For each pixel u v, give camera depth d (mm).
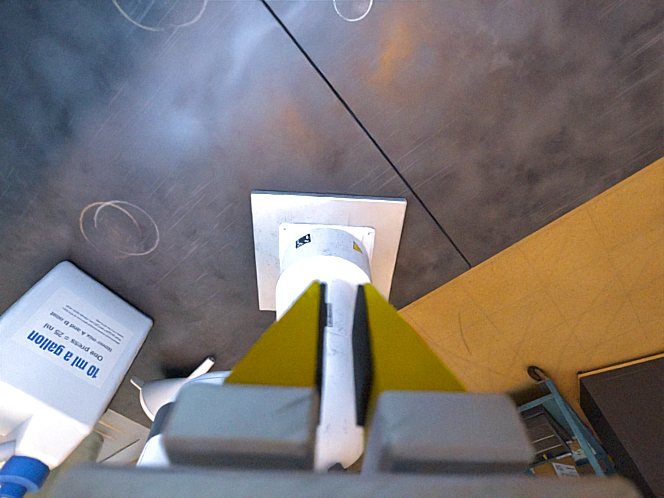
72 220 493
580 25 361
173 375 683
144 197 473
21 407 397
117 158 443
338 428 280
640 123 416
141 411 753
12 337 414
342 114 413
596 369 2067
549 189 464
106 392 470
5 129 422
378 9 356
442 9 355
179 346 637
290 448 53
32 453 395
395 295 567
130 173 454
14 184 462
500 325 1862
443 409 59
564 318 1833
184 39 371
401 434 56
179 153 439
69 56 379
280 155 441
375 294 93
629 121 415
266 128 422
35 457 397
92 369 469
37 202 477
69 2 351
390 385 68
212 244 514
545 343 1940
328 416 282
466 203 476
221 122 419
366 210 469
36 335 436
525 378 2111
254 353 73
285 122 419
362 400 79
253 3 353
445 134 425
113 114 413
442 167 449
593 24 360
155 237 508
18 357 410
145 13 357
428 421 58
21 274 547
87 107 408
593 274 1672
